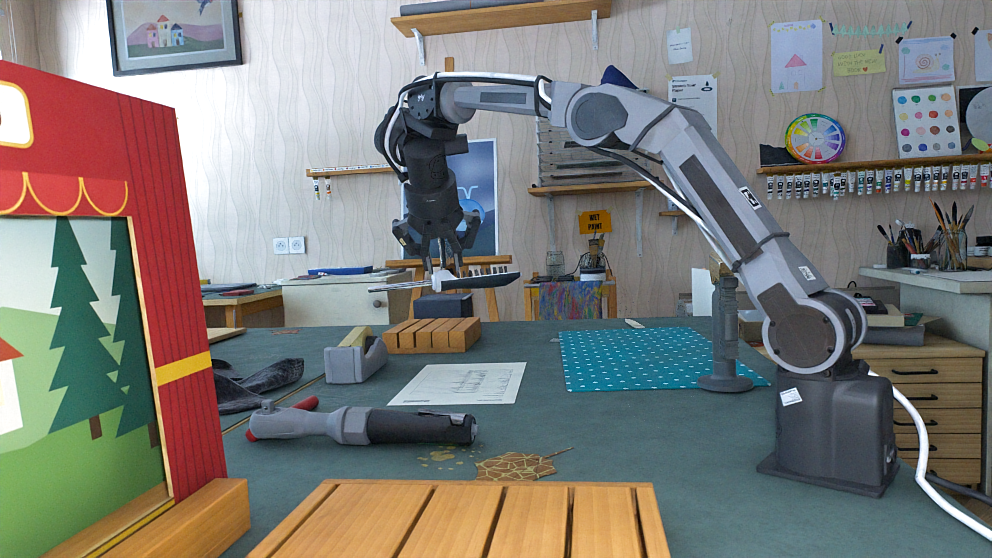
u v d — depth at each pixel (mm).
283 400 883
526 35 2850
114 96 420
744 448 598
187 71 3107
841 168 2684
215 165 3131
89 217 439
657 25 2764
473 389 866
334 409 804
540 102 682
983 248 2430
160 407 436
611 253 2885
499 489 466
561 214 2902
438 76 768
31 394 382
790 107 2715
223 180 3132
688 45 2750
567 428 683
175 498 442
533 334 1288
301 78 3024
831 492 495
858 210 2713
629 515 414
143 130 444
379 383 932
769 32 2699
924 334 2305
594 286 2271
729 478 531
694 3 2733
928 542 414
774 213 2765
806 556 405
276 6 3009
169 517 419
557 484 470
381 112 2982
